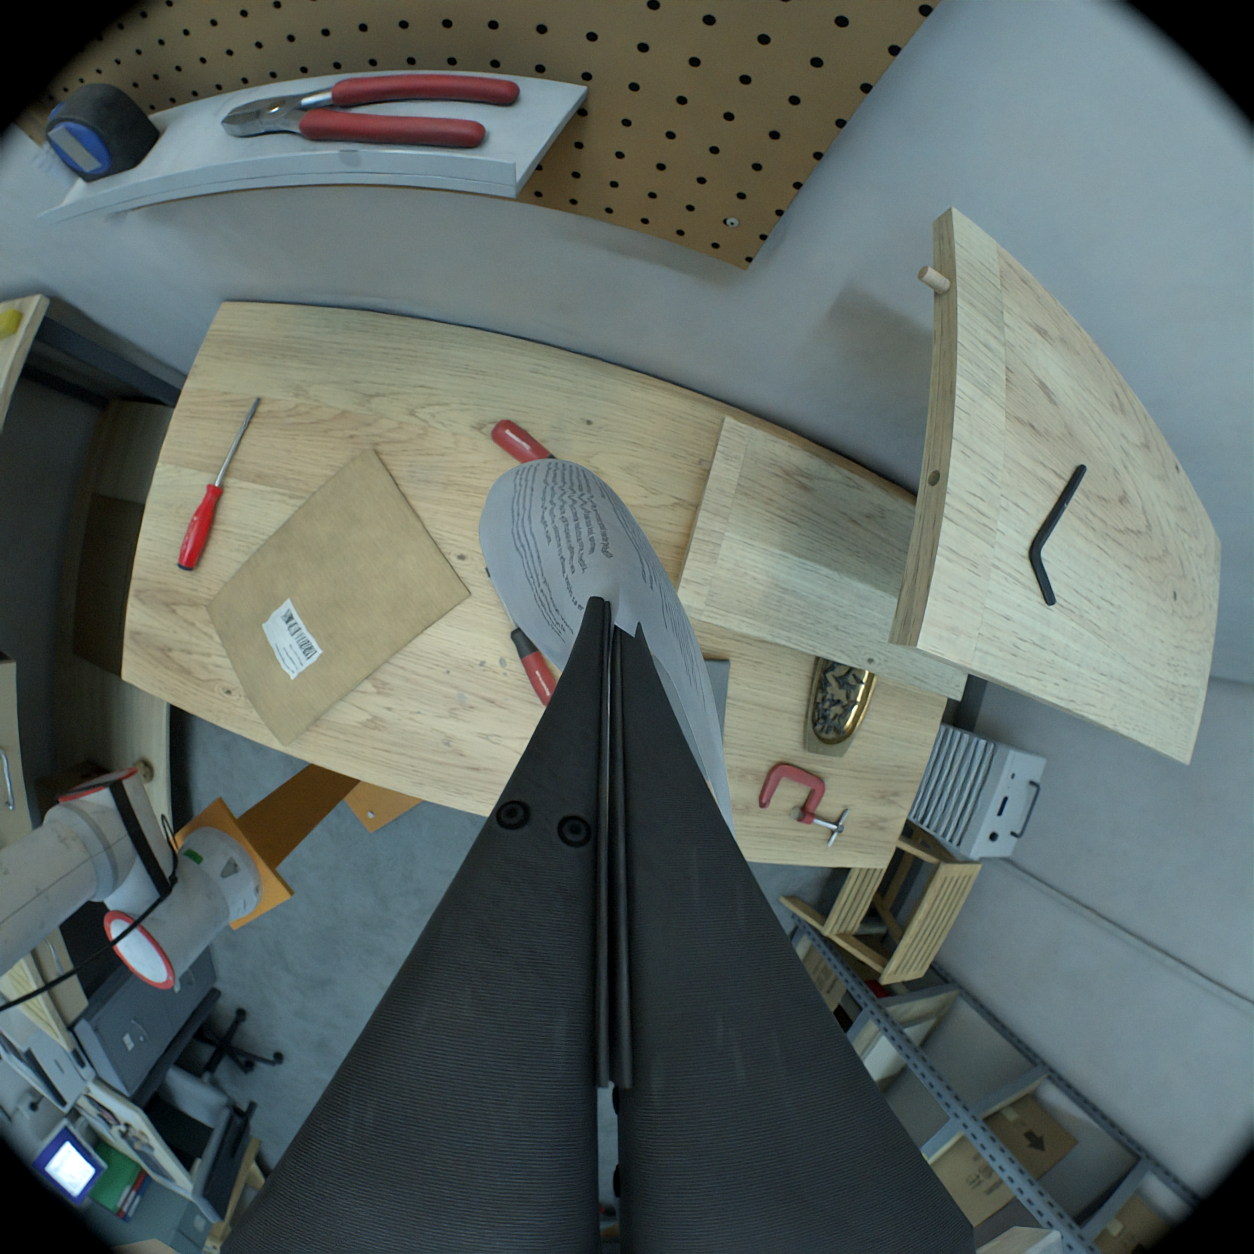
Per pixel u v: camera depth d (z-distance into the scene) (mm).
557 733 67
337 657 441
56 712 775
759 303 315
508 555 192
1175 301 105
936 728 600
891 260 216
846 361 351
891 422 420
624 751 68
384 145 117
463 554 473
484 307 408
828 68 91
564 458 481
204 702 428
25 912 120
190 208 195
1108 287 134
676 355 436
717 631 527
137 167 79
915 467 493
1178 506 170
